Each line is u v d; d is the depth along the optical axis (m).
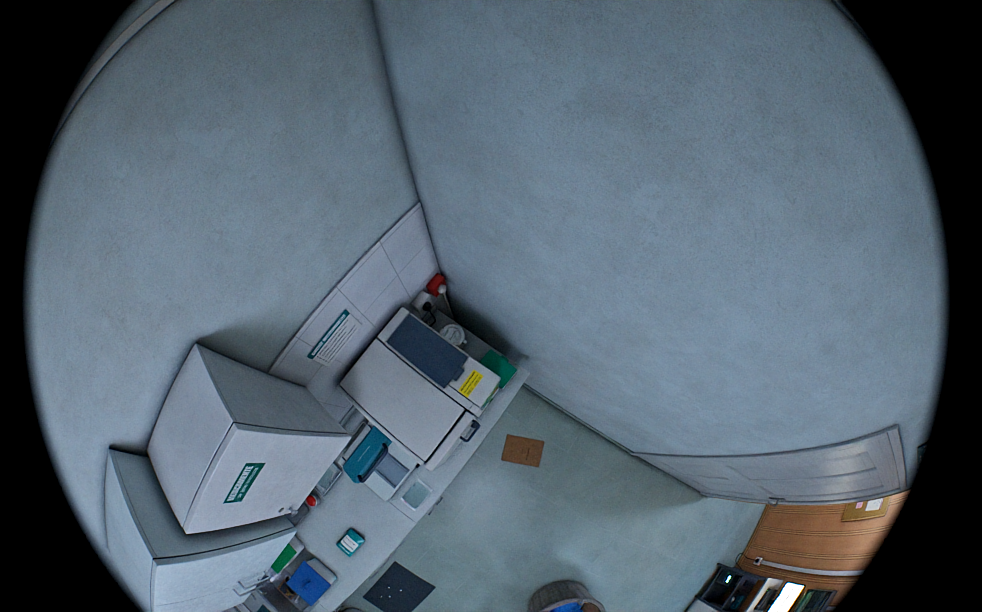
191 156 0.267
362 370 1.064
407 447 0.951
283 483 0.560
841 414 0.294
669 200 0.404
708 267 0.439
